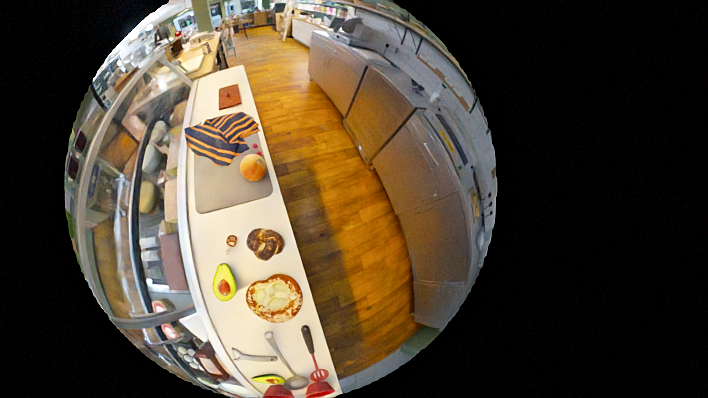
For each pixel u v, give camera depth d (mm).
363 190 1368
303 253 1179
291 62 2377
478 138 314
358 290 1024
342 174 1436
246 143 497
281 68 2264
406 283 979
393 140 951
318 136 1614
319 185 1398
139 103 699
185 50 1123
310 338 263
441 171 572
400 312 851
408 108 692
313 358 230
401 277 1015
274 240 361
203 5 1079
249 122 519
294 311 284
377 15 585
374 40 956
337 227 1249
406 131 790
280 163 1492
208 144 500
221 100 587
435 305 458
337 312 960
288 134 1629
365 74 935
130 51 1638
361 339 796
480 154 335
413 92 704
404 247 1129
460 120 488
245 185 440
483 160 303
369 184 1390
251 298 306
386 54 950
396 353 528
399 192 1025
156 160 690
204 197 429
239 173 455
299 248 1196
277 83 2044
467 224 359
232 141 487
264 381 167
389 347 644
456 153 424
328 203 1332
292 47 2802
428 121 582
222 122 528
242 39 3401
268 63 2375
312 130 1648
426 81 682
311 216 1293
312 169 1461
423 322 500
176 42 1041
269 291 317
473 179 430
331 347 800
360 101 1166
